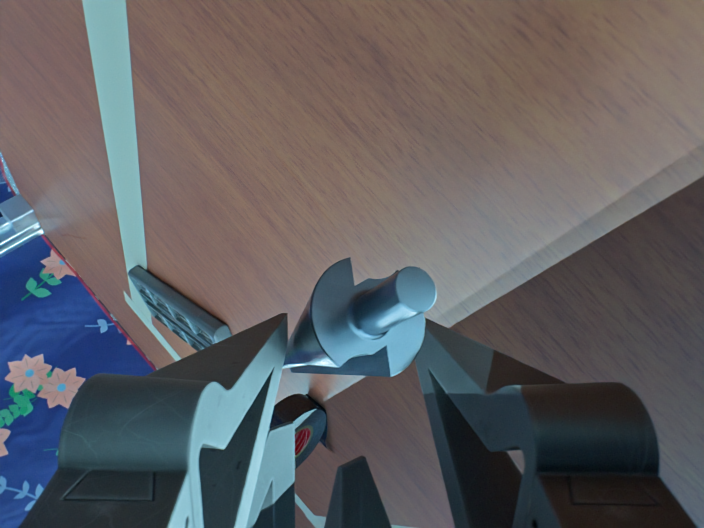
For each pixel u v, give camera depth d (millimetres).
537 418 85
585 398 88
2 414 823
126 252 555
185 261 426
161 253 462
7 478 789
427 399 143
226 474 119
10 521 772
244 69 215
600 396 89
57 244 886
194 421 83
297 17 177
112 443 81
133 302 694
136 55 277
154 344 770
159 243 449
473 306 199
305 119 206
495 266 179
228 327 447
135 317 752
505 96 139
